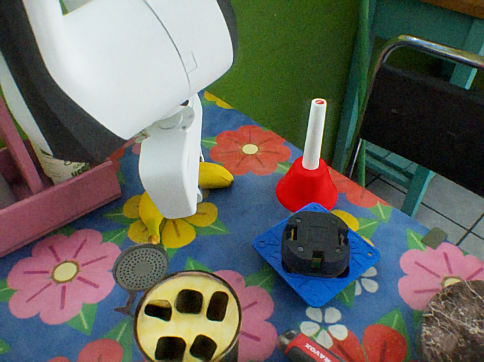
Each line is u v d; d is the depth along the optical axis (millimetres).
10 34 195
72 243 480
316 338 391
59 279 443
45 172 531
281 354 380
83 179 482
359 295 426
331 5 1086
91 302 422
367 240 481
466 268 451
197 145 505
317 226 436
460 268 451
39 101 233
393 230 493
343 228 433
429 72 1838
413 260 459
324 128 1413
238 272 448
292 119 1239
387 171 1405
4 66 230
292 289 432
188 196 420
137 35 262
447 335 367
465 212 1525
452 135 712
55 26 207
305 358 350
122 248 474
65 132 251
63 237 487
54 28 207
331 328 399
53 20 203
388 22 1147
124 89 263
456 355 353
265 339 391
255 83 1032
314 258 412
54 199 469
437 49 690
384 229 494
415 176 1307
